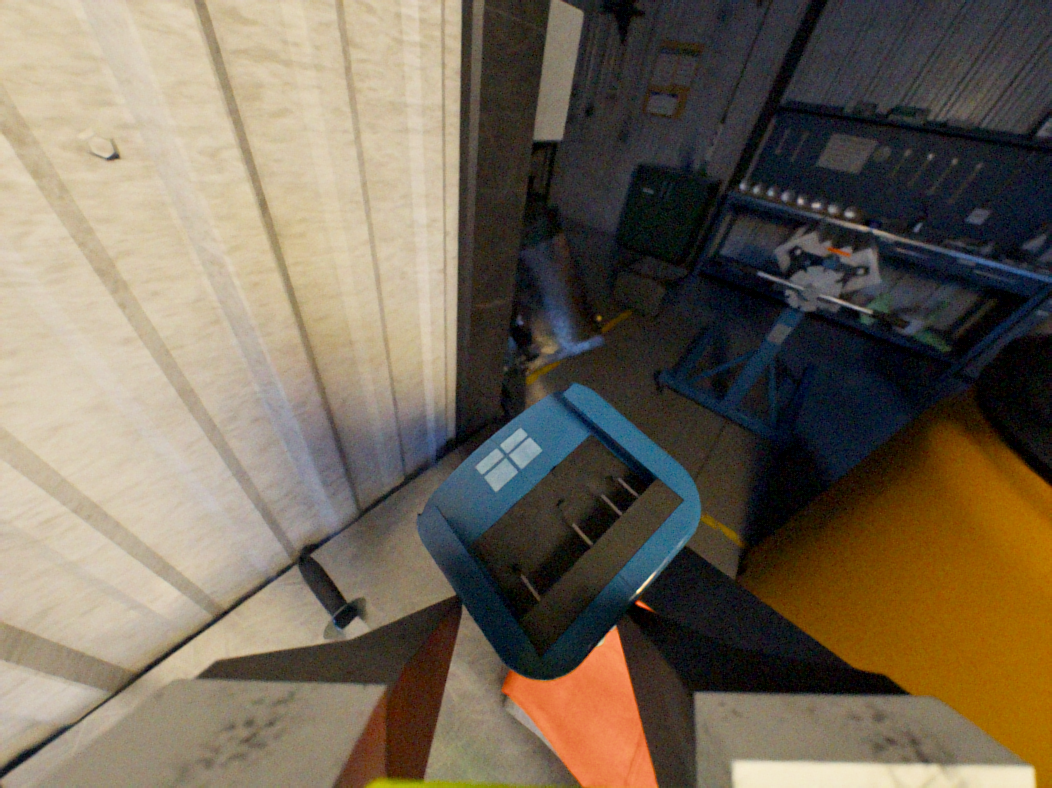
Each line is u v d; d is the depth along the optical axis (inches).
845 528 37.55
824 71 117.21
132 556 11.98
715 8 127.02
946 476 29.43
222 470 12.93
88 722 12.48
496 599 3.63
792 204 117.05
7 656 10.25
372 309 14.41
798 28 116.78
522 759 13.23
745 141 137.79
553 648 3.35
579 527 4.28
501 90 13.26
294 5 8.47
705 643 3.00
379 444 19.23
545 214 80.33
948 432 31.47
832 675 2.44
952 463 29.51
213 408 11.87
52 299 7.83
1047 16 88.97
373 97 10.88
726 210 127.74
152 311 9.44
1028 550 23.89
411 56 11.00
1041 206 100.52
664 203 149.26
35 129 6.76
